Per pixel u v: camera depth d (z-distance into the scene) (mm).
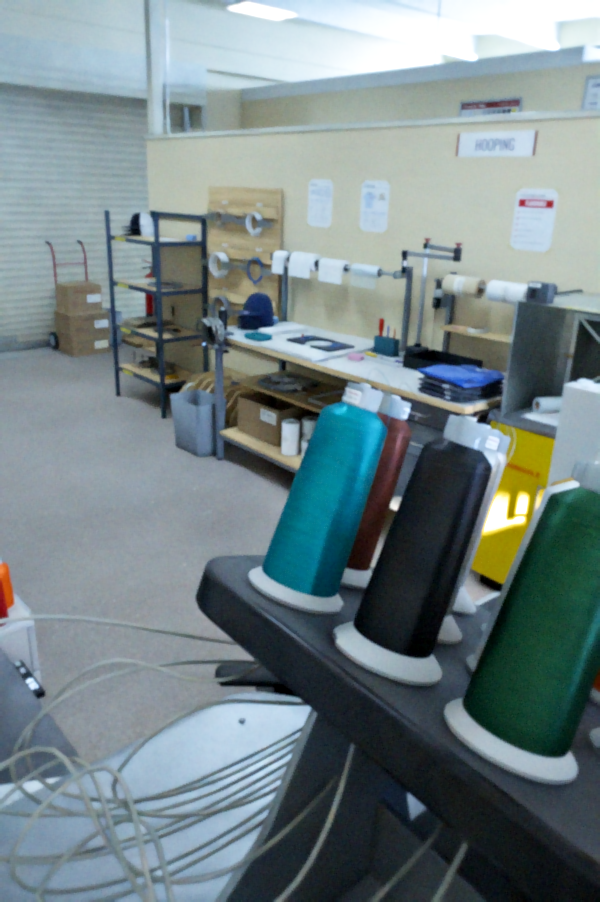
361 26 8727
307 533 448
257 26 8390
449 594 397
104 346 7630
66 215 7647
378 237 4114
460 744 334
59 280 7789
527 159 3321
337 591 469
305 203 4518
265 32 8483
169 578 3348
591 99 5535
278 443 4452
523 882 283
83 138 7523
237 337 4275
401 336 4058
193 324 5819
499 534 3185
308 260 4309
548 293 2783
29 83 6671
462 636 509
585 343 3129
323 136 4278
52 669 2701
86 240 7861
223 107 8570
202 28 7922
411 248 3949
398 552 394
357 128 4048
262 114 8468
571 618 322
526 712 326
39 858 444
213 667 2742
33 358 7338
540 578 331
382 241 4098
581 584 321
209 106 8445
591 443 854
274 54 8621
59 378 6636
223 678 464
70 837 557
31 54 6622
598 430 844
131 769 623
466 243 3670
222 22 8085
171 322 6077
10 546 3589
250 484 4429
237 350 5422
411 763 329
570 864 272
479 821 301
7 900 507
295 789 425
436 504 386
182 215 5555
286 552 453
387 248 4080
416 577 388
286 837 434
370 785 480
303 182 4492
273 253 4615
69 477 4443
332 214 4357
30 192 7326
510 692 330
